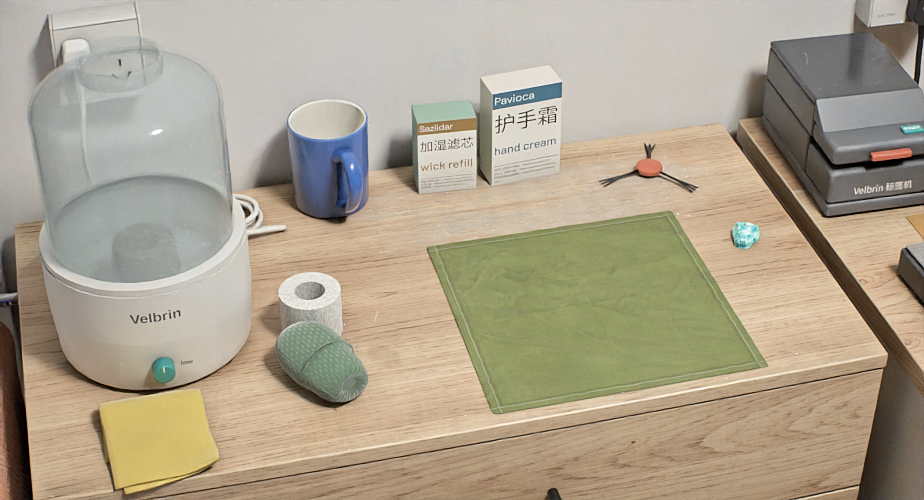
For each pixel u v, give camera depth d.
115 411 1.391
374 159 1.734
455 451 1.406
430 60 1.682
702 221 1.642
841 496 1.568
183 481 1.350
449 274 1.573
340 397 1.412
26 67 1.574
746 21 1.747
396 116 1.710
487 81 1.652
